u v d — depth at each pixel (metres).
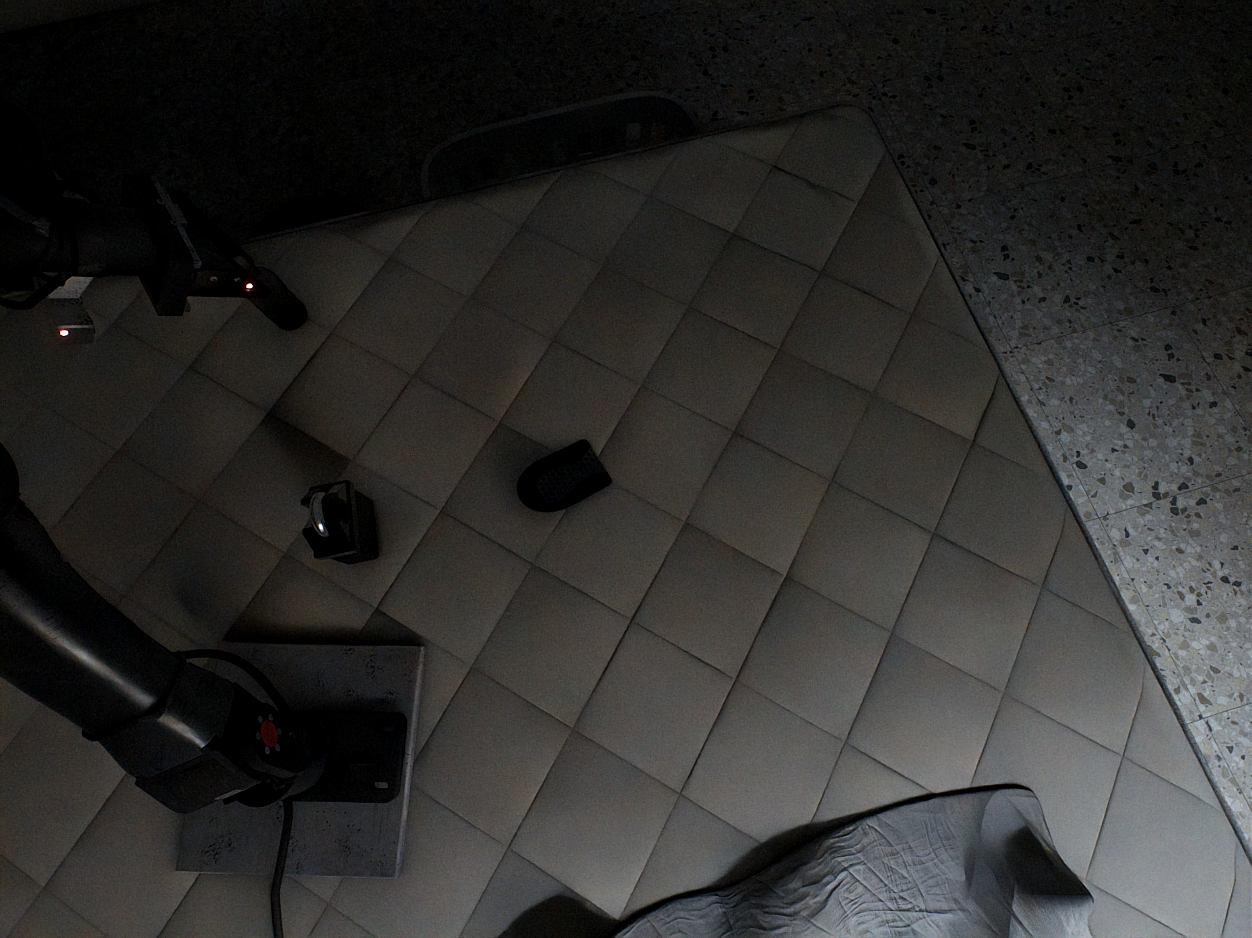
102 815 0.551
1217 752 1.085
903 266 0.711
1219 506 1.214
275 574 0.612
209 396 0.669
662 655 0.587
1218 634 1.144
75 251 0.474
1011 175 1.449
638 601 0.602
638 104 1.203
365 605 0.603
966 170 1.454
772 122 0.782
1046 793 0.551
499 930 0.523
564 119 1.193
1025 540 0.617
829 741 0.564
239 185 1.457
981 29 1.583
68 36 1.599
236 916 0.528
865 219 0.730
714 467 0.642
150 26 1.607
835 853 0.526
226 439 0.655
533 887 0.532
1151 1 1.607
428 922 0.525
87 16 1.619
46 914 0.529
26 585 0.319
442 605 0.602
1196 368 1.301
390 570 0.613
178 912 0.529
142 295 0.707
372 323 0.694
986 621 0.594
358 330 0.691
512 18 1.606
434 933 0.523
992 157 1.465
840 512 0.627
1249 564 1.181
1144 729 0.565
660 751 0.563
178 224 0.515
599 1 1.621
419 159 1.475
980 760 0.559
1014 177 1.447
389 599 0.605
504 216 0.735
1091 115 1.499
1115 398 1.283
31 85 1.551
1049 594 0.601
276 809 0.540
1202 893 0.527
